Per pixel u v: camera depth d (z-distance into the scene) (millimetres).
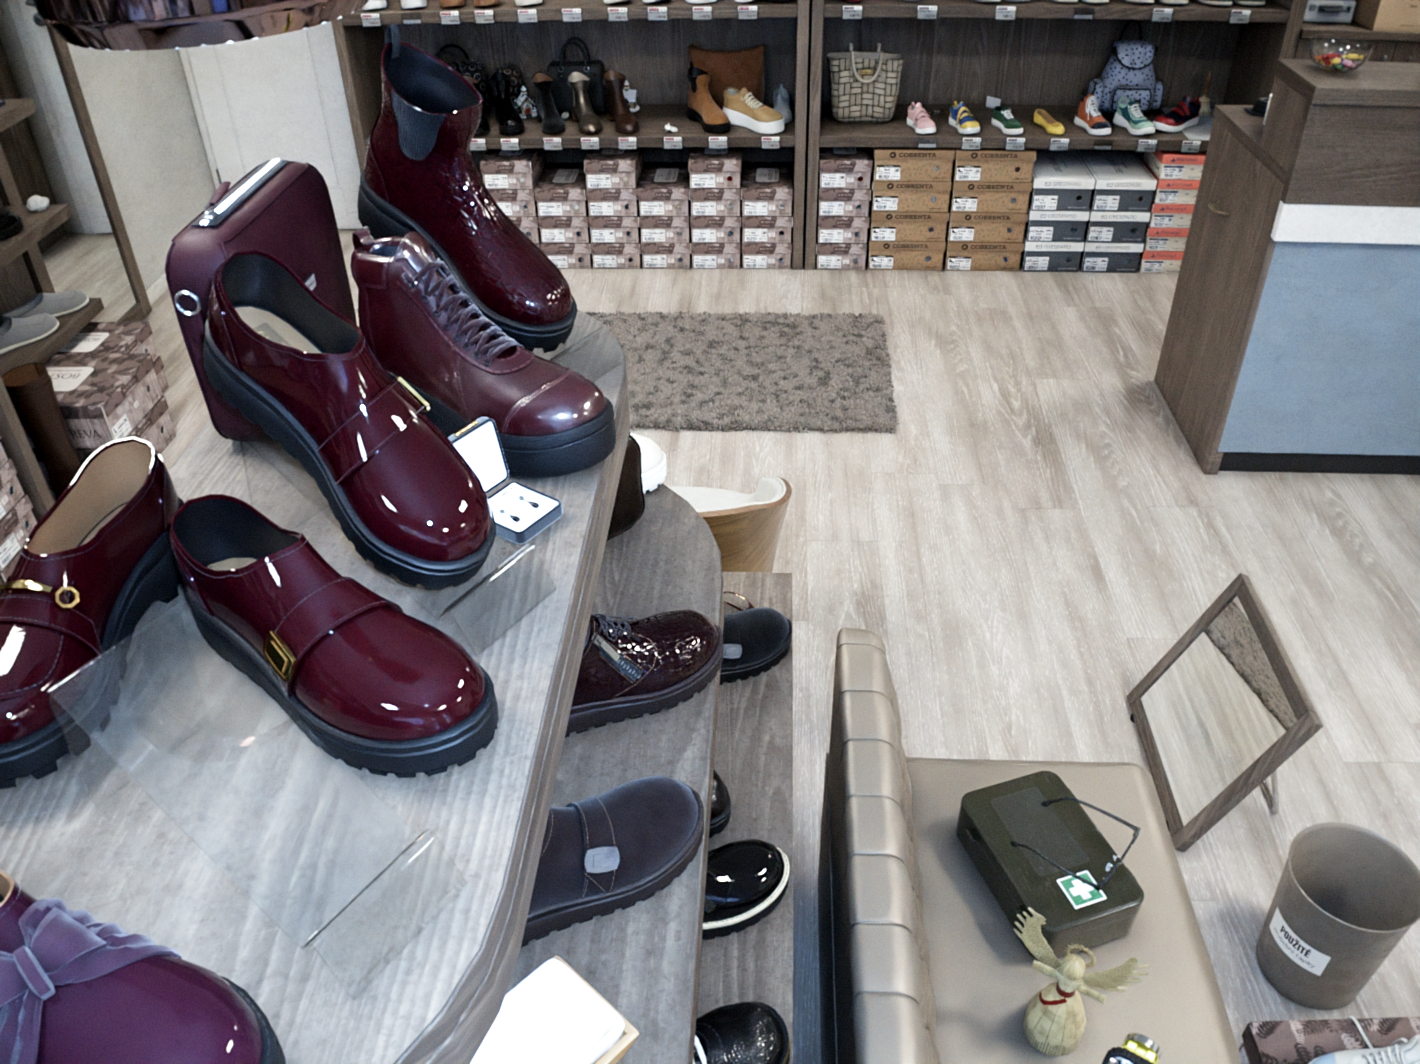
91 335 3593
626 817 964
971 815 1694
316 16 496
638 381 3718
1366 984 1951
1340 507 3111
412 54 998
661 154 4641
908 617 2781
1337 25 3982
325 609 678
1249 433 3162
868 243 4407
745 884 1295
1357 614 2748
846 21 4284
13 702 654
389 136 1007
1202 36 4230
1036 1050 1475
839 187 4252
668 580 1331
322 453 758
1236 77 4241
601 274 4465
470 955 579
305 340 801
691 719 1150
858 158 4203
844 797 1478
